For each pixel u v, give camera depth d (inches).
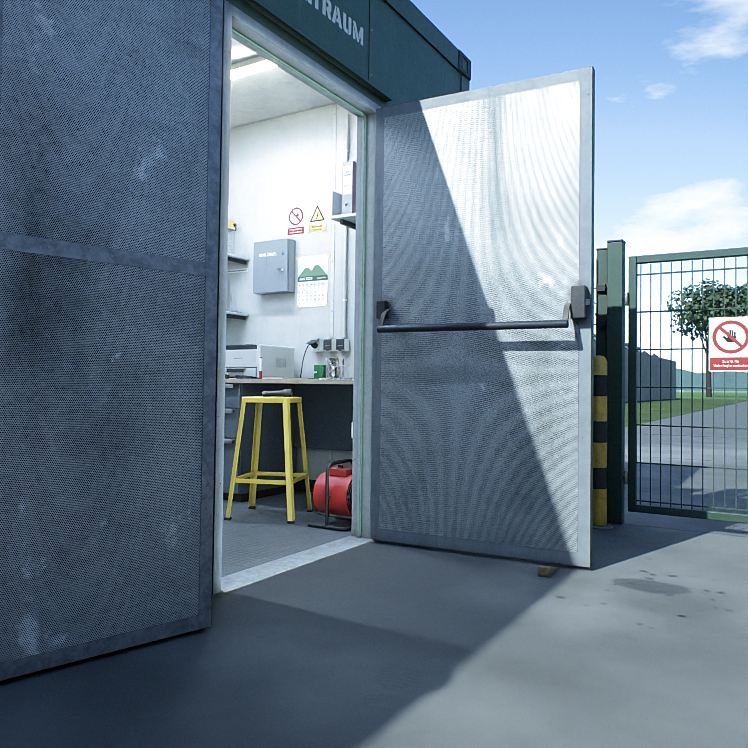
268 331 193.53
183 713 60.00
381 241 127.14
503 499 114.89
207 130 80.26
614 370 147.62
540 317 112.91
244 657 72.47
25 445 66.33
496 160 117.22
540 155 113.71
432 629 81.57
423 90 148.08
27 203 66.68
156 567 75.38
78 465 69.75
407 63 141.97
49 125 68.15
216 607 88.53
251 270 197.40
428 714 60.42
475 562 112.99
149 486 74.92
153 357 75.39
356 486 130.69
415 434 122.72
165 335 76.39
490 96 118.12
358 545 123.89
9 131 65.64
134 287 73.99
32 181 67.01
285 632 79.93
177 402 77.29
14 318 65.77
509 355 115.15
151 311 75.29
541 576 104.90
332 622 83.51
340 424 177.56
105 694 63.45
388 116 127.23
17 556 65.74
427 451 121.54
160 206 76.14
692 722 59.61
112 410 72.20
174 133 77.38
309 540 127.34
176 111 77.58
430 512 120.93
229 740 55.57
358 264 131.95
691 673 69.91
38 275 67.30
